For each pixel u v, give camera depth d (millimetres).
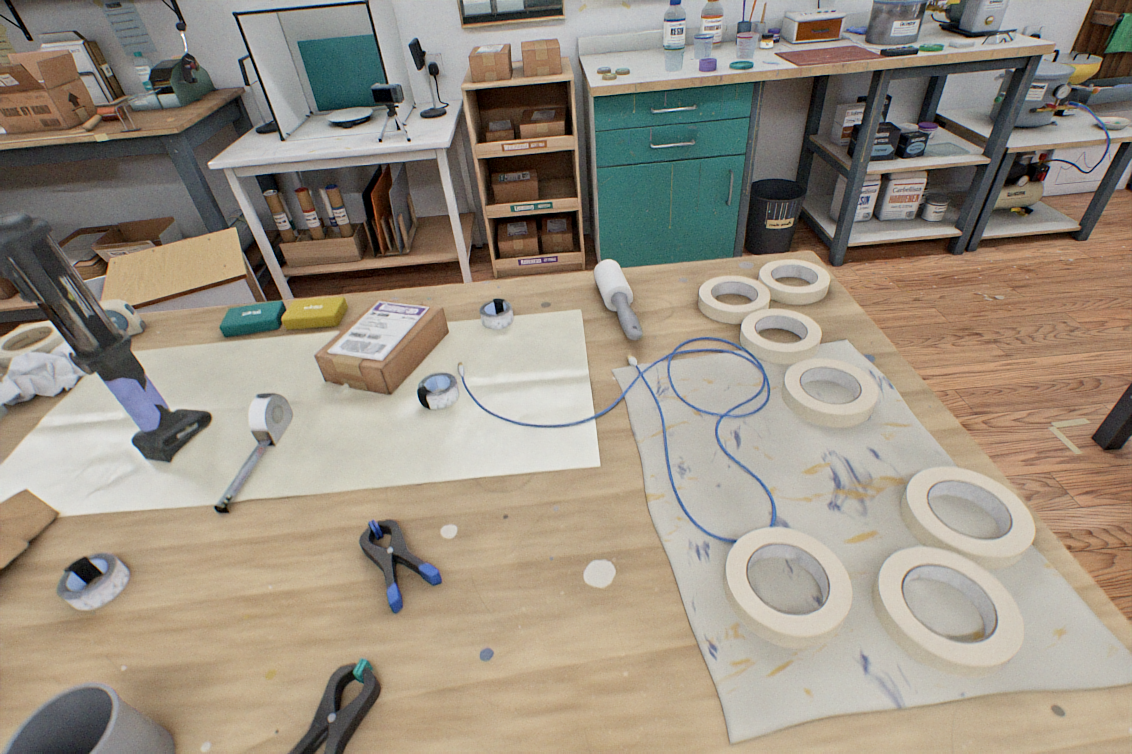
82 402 920
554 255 2824
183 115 2273
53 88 2165
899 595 549
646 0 2541
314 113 2663
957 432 737
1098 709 485
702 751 482
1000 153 2439
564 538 656
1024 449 1796
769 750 479
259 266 3199
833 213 2844
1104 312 2312
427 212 3100
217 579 647
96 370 700
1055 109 2462
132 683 562
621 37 2594
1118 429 1715
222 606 620
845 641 543
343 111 2547
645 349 923
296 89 2568
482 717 515
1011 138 2517
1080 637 530
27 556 691
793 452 730
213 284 1838
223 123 2528
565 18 2567
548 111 2626
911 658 526
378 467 762
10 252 598
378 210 2575
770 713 499
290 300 1132
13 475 801
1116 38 2630
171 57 2573
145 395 759
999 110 2384
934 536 597
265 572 650
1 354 1009
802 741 482
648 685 526
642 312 1007
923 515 615
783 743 482
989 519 633
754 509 667
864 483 684
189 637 595
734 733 489
